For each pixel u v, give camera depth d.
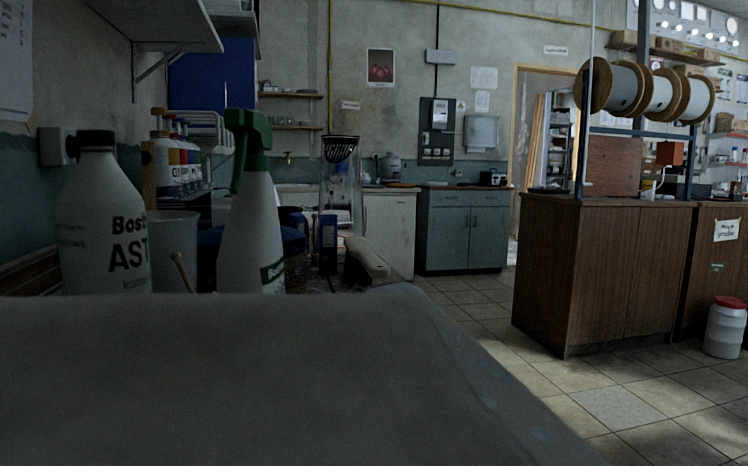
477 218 4.015
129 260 0.402
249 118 0.395
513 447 0.163
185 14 0.832
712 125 4.848
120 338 0.211
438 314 0.324
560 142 9.600
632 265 2.328
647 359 2.330
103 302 0.233
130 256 0.402
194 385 0.192
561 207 2.333
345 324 0.234
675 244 2.377
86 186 0.377
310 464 0.149
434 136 4.119
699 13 4.510
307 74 3.770
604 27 4.320
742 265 2.555
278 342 0.218
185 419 0.172
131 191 0.408
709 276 2.495
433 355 0.224
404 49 3.915
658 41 4.267
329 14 3.686
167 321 0.224
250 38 1.403
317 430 0.167
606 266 2.286
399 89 3.975
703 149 4.869
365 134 3.983
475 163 4.280
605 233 2.244
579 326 2.320
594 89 2.084
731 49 4.746
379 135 4.014
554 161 9.392
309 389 0.191
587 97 2.091
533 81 5.850
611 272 2.302
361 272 0.729
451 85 4.076
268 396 0.186
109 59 0.870
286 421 0.172
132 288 0.407
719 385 1.995
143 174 0.778
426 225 3.958
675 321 2.554
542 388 2.045
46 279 0.552
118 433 0.161
